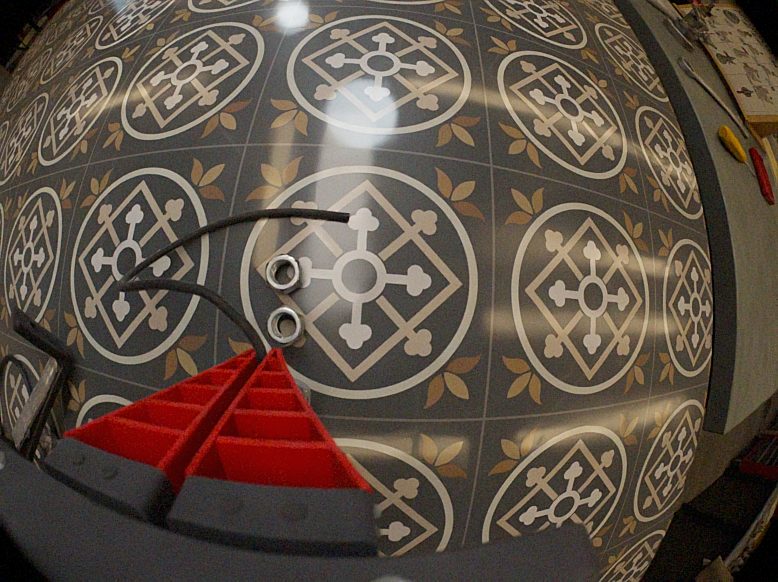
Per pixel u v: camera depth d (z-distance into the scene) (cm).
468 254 19.3
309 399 16.8
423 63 20.5
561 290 19.8
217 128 18.4
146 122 17.9
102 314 16.3
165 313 17.0
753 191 25.3
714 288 25.5
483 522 17.7
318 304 18.1
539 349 19.2
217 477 5.8
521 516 18.0
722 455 125.3
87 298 16.2
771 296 23.6
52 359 14.0
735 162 24.7
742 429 131.4
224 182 18.1
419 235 19.1
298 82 19.3
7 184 15.0
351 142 19.2
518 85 21.3
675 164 23.2
